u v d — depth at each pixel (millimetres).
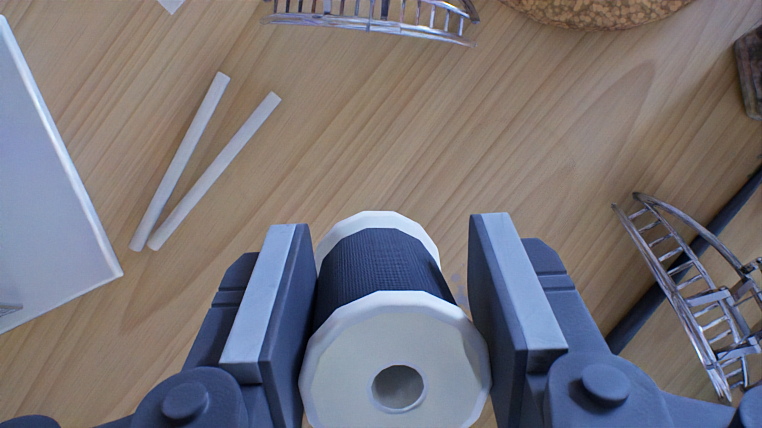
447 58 240
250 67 247
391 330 73
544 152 237
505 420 71
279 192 247
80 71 254
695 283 233
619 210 227
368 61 243
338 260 97
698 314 216
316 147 245
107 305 255
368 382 76
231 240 249
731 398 206
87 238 247
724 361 222
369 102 243
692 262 218
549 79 236
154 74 251
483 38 238
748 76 222
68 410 257
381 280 81
